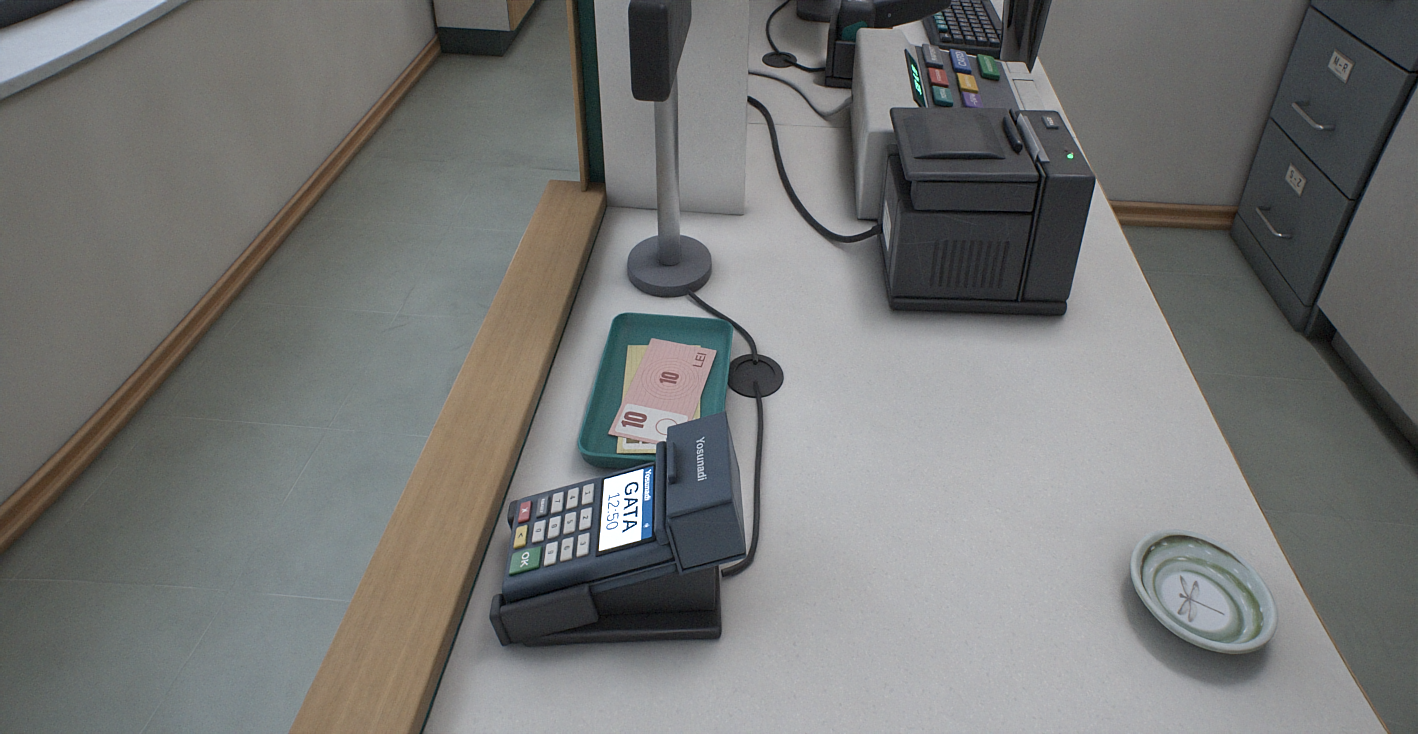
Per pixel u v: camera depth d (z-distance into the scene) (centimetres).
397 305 238.3
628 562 62.4
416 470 75.2
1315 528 182.7
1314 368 219.9
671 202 96.2
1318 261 223.0
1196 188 263.9
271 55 254.5
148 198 209.6
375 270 250.6
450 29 364.6
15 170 177.7
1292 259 233.5
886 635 65.6
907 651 64.6
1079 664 64.0
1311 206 227.1
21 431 181.1
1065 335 92.5
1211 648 62.5
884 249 99.7
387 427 203.2
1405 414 202.7
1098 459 79.2
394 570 67.5
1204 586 68.0
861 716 60.9
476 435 78.3
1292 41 242.9
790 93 138.2
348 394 211.6
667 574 63.2
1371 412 208.4
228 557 176.0
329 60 285.5
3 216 175.8
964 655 64.4
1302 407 209.5
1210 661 64.4
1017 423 82.6
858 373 87.9
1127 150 260.7
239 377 216.1
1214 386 214.8
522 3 370.7
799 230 108.1
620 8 100.4
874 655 64.4
